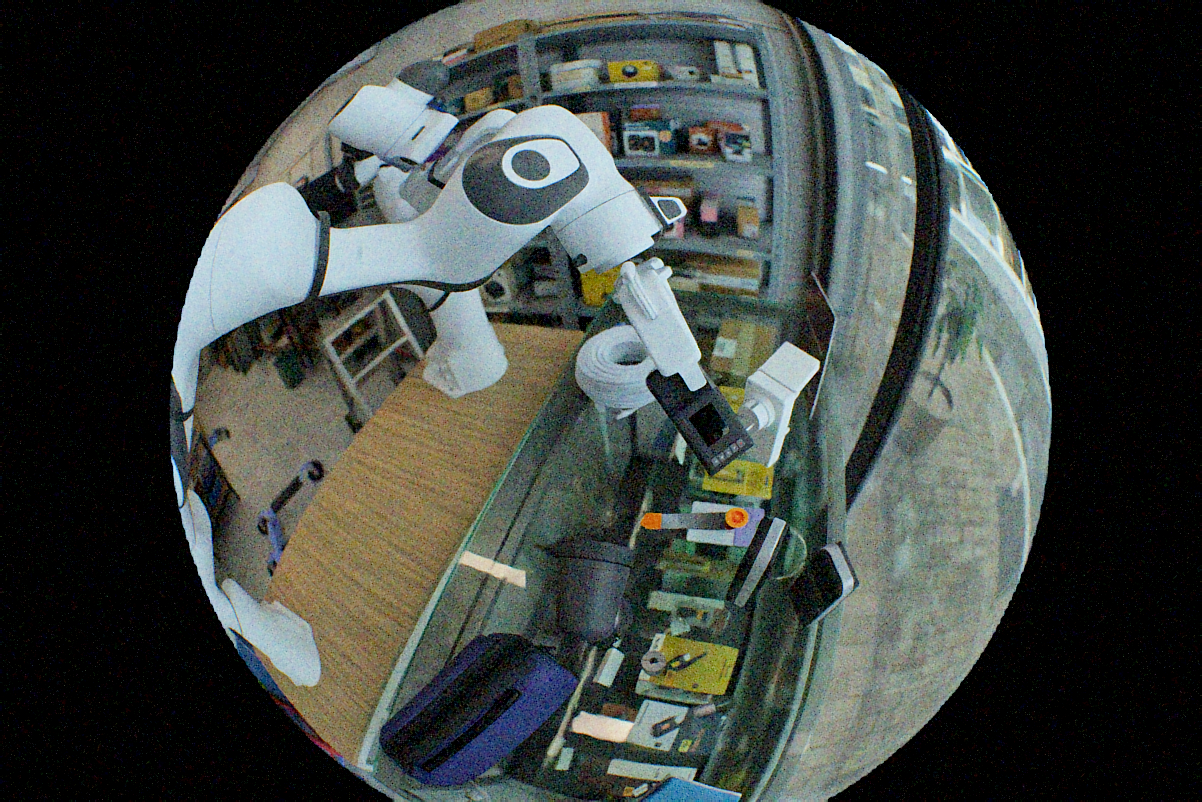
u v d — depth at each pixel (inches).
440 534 24.30
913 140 13.40
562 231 13.39
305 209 7.02
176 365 3.21
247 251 4.80
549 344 37.56
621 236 12.89
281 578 20.84
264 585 51.79
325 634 18.09
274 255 5.92
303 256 7.53
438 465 28.52
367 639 18.47
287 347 111.53
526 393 33.06
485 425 30.96
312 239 8.04
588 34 35.80
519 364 35.92
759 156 53.11
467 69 45.72
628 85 39.75
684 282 64.41
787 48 32.93
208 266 3.41
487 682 10.30
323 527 24.78
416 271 12.77
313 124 57.42
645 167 64.67
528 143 9.78
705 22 26.23
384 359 82.92
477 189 9.47
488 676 10.52
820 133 43.38
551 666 11.42
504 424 30.83
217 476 60.90
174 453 3.05
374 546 23.67
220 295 4.53
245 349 122.70
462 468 28.13
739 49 35.49
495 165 9.31
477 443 29.71
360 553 23.22
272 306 7.37
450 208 10.98
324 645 17.39
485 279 14.66
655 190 60.88
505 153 9.39
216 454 86.46
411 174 15.43
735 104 49.13
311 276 8.59
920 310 21.51
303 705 11.98
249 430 92.31
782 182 44.38
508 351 37.56
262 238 5.14
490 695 9.56
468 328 30.75
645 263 16.69
